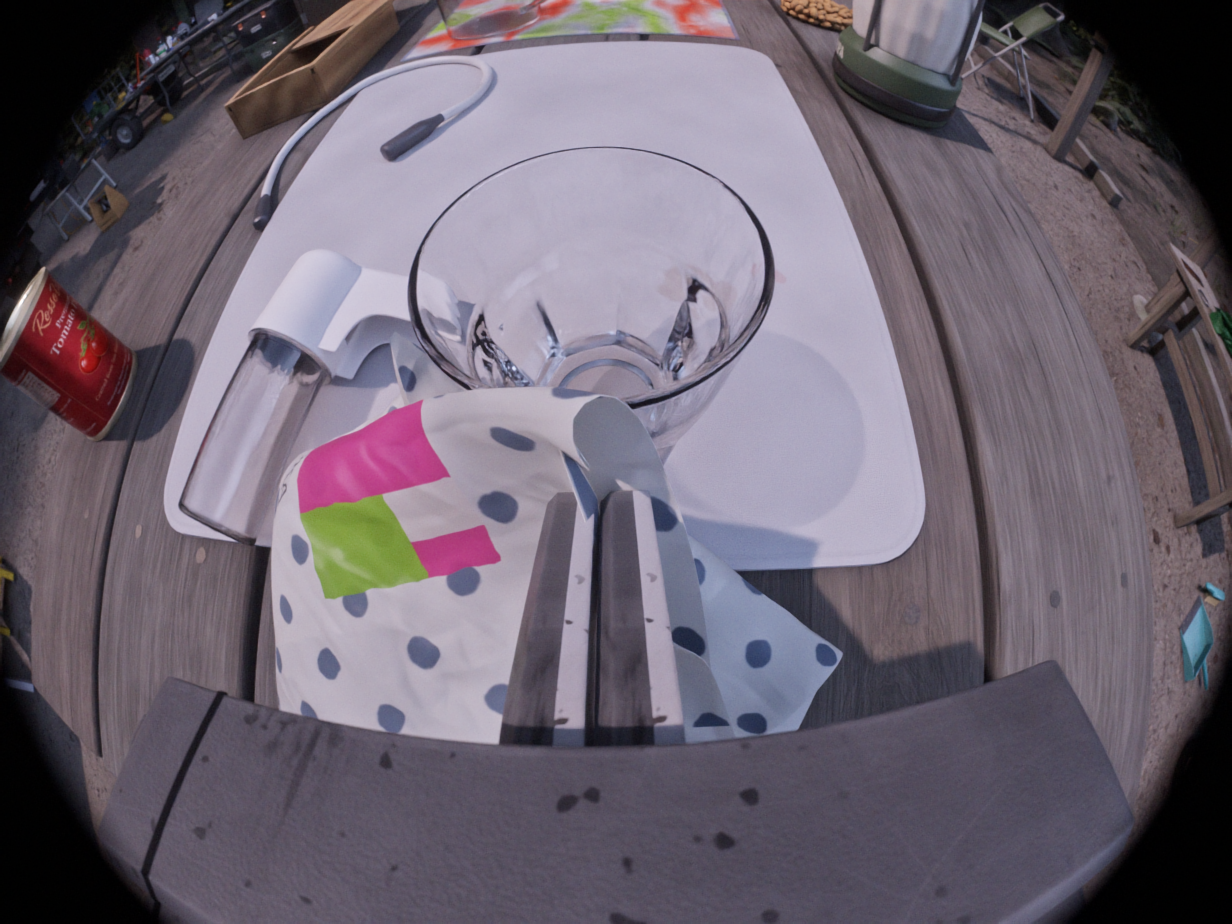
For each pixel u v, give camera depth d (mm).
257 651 162
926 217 232
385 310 180
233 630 164
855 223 228
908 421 181
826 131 263
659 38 326
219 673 157
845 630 158
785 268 210
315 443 188
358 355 195
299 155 290
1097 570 154
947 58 207
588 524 82
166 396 212
